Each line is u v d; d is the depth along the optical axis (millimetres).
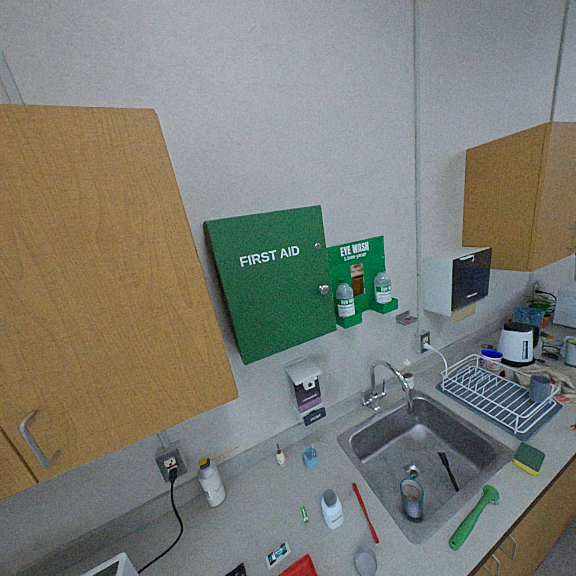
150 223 414
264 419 976
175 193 421
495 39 1095
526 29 1171
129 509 813
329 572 646
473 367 1318
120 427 460
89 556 769
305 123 801
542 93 1333
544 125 902
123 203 392
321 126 827
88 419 434
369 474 869
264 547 720
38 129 335
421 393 1202
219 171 720
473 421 1010
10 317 362
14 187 337
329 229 925
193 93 653
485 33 1062
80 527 757
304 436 1067
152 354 458
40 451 384
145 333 446
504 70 1163
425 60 955
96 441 448
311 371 895
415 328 1276
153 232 419
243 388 906
